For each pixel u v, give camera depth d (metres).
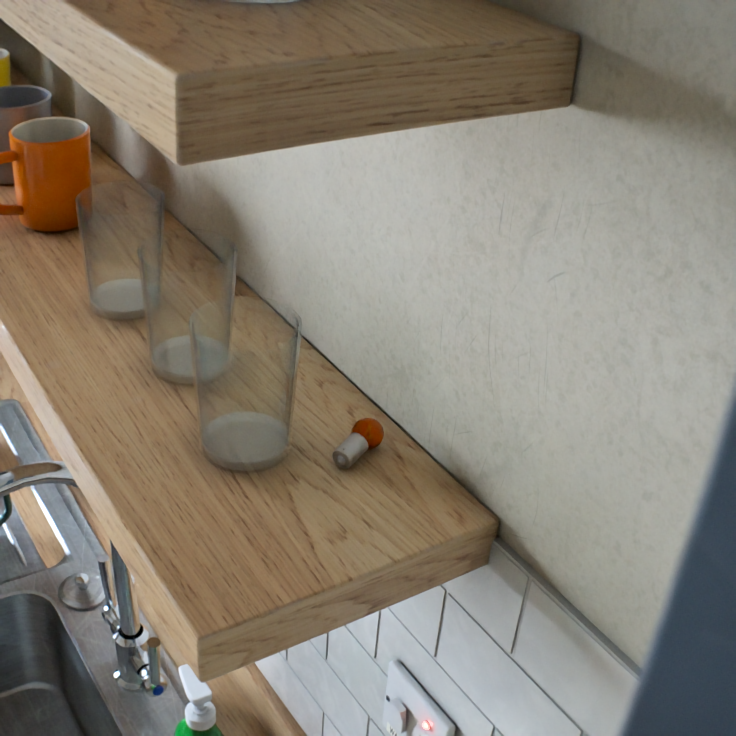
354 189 0.727
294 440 0.727
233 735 1.138
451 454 0.704
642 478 0.546
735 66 0.428
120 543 0.655
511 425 0.637
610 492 0.572
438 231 0.653
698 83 0.448
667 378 0.513
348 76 0.436
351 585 0.613
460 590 0.724
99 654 1.221
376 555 0.631
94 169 1.129
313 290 0.818
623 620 0.587
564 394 0.586
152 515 0.647
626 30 0.476
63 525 1.415
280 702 1.113
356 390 0.786
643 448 0.540
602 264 0.533
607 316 0.540
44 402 0.753
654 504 0.543
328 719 1.006
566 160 0.536
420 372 0.712
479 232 0.617
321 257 0.793
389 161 0.680
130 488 0.668
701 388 0.494
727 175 0.448
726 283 0.465
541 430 0.612
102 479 0.674
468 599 0.718
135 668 1.138
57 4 0.504
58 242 0.968
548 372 0.594
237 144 0.422
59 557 1.363
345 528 0.651
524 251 0.585
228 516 0.652
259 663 1.142
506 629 0.685
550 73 0.500
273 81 0.417
